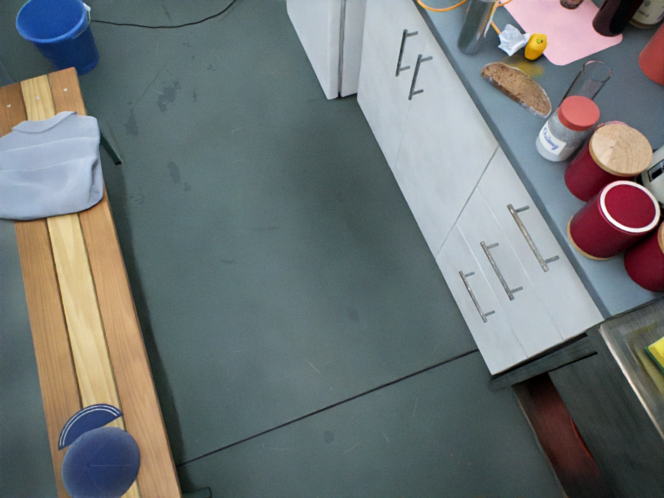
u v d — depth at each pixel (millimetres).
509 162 1117
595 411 1084
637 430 965
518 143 1065
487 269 1403
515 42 1154
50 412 1248
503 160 1138
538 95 1102
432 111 1411
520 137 1071
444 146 1410
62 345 1314
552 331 1176
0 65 2068
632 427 977
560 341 1157
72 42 2049
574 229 953
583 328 1052
